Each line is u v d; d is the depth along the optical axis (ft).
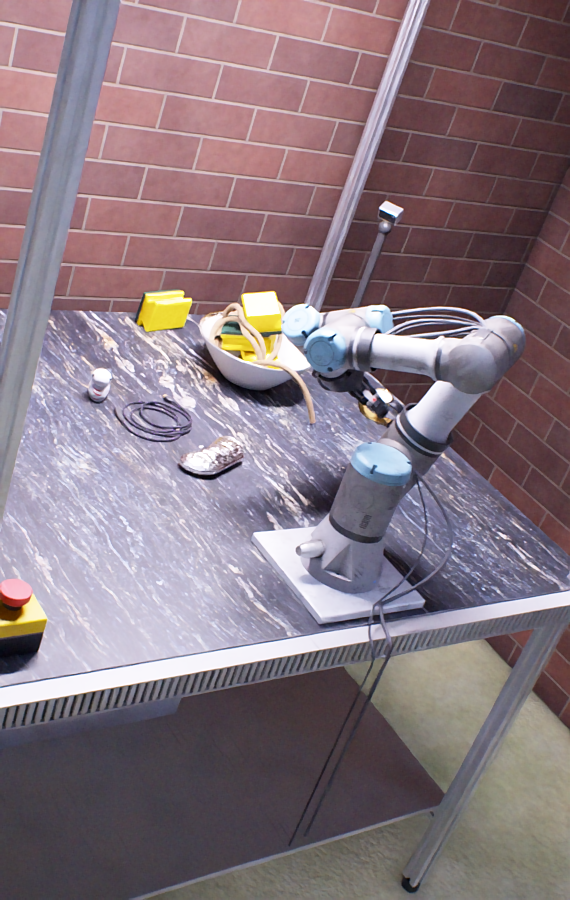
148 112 7.319
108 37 3.185
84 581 5.185
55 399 6.498
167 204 7.792
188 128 7.537
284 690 8.049
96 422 6.417
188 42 7.183
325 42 7.699
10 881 6.082
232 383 7.347
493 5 8.248
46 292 3.557
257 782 7.224
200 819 6.830
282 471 6.576
